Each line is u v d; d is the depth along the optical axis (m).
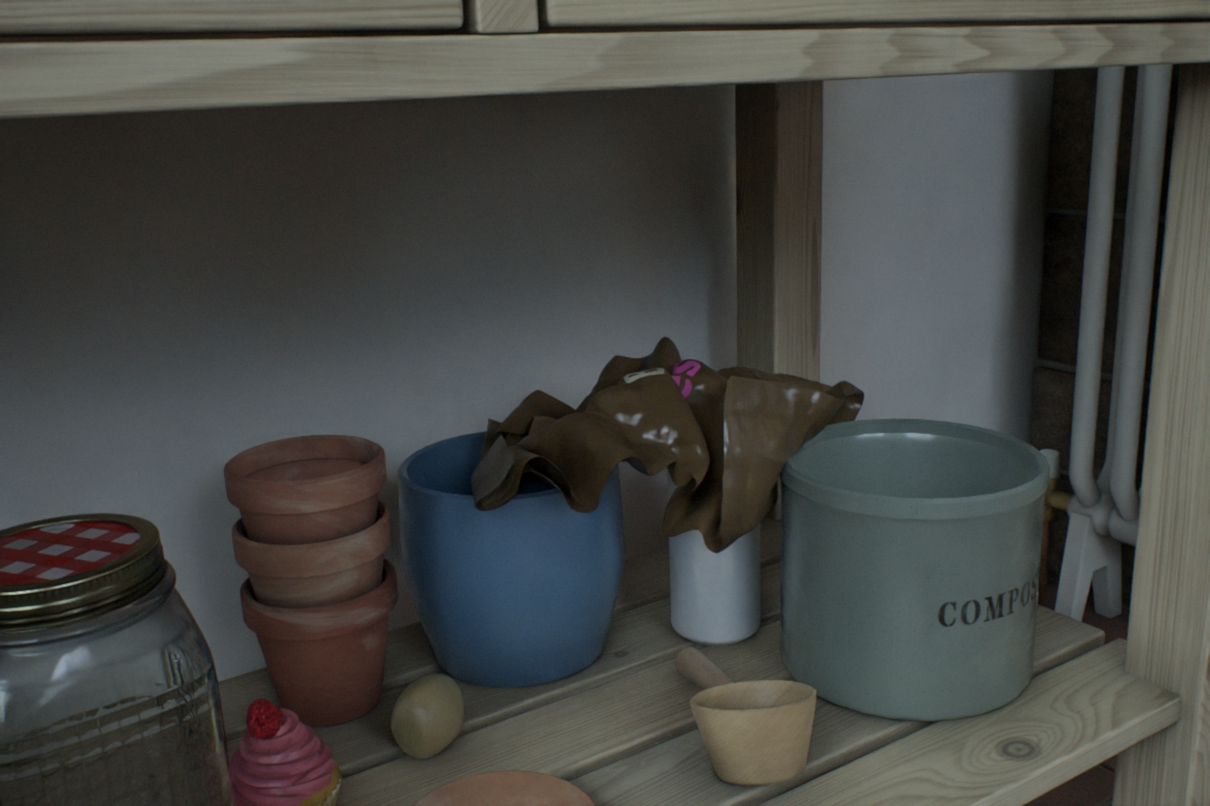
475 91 0.394
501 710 0.777
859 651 0.738
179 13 0.338
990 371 1.378
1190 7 0.600
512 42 0.397
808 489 0.737
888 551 0.712
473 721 0.766
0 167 0.773
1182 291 0.711
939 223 1.277
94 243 0.814
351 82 0.370
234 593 0.923
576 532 0.768
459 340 0.986
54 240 0.800
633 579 0.969
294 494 0.701
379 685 0.782
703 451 0.751
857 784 0.681
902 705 0.736
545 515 0.753
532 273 1.011
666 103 1.050
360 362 0.941
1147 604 0.770
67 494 0.839
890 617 0.723
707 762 0.708
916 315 1.288
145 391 0.854
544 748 0.730
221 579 0.915
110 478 0.853
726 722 0.655
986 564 0.712
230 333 0.879
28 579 0.481
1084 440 1.257
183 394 0.869
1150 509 0.755
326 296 0.914
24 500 0.824
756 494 0.750
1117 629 1.328
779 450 0.757
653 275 1.082
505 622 0.769
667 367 0.839
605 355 1.071
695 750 0.721
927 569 0.709
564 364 1.049
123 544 0.514
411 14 0.376
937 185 1.263
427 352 0.972
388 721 0.768
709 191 1.097
